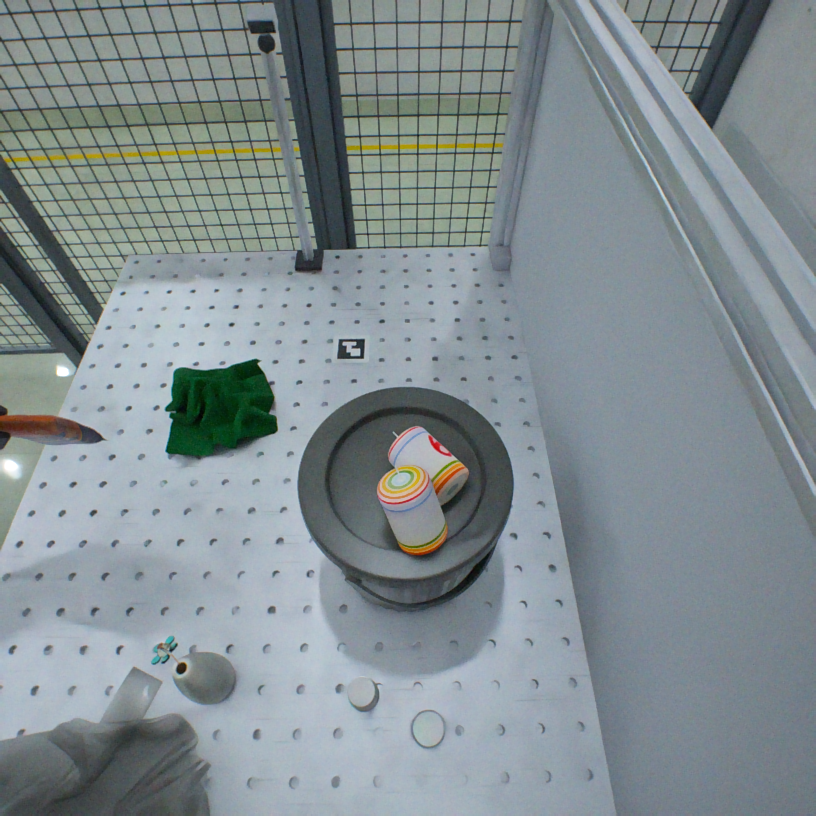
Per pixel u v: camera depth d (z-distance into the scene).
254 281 1.104
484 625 0.705
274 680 0.667
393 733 0.633
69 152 2.933
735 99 1.180
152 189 2.701
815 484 0.246
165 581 0.741
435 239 2.437
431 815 0.585
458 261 1.136
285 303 1.065
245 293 1.083
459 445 0.611
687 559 0.431
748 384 0.292
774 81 1.052
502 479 0.570
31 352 1.933
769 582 0.332
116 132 3.055
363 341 1.003
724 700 0.380
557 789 0.598
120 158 2.884
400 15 2.690
